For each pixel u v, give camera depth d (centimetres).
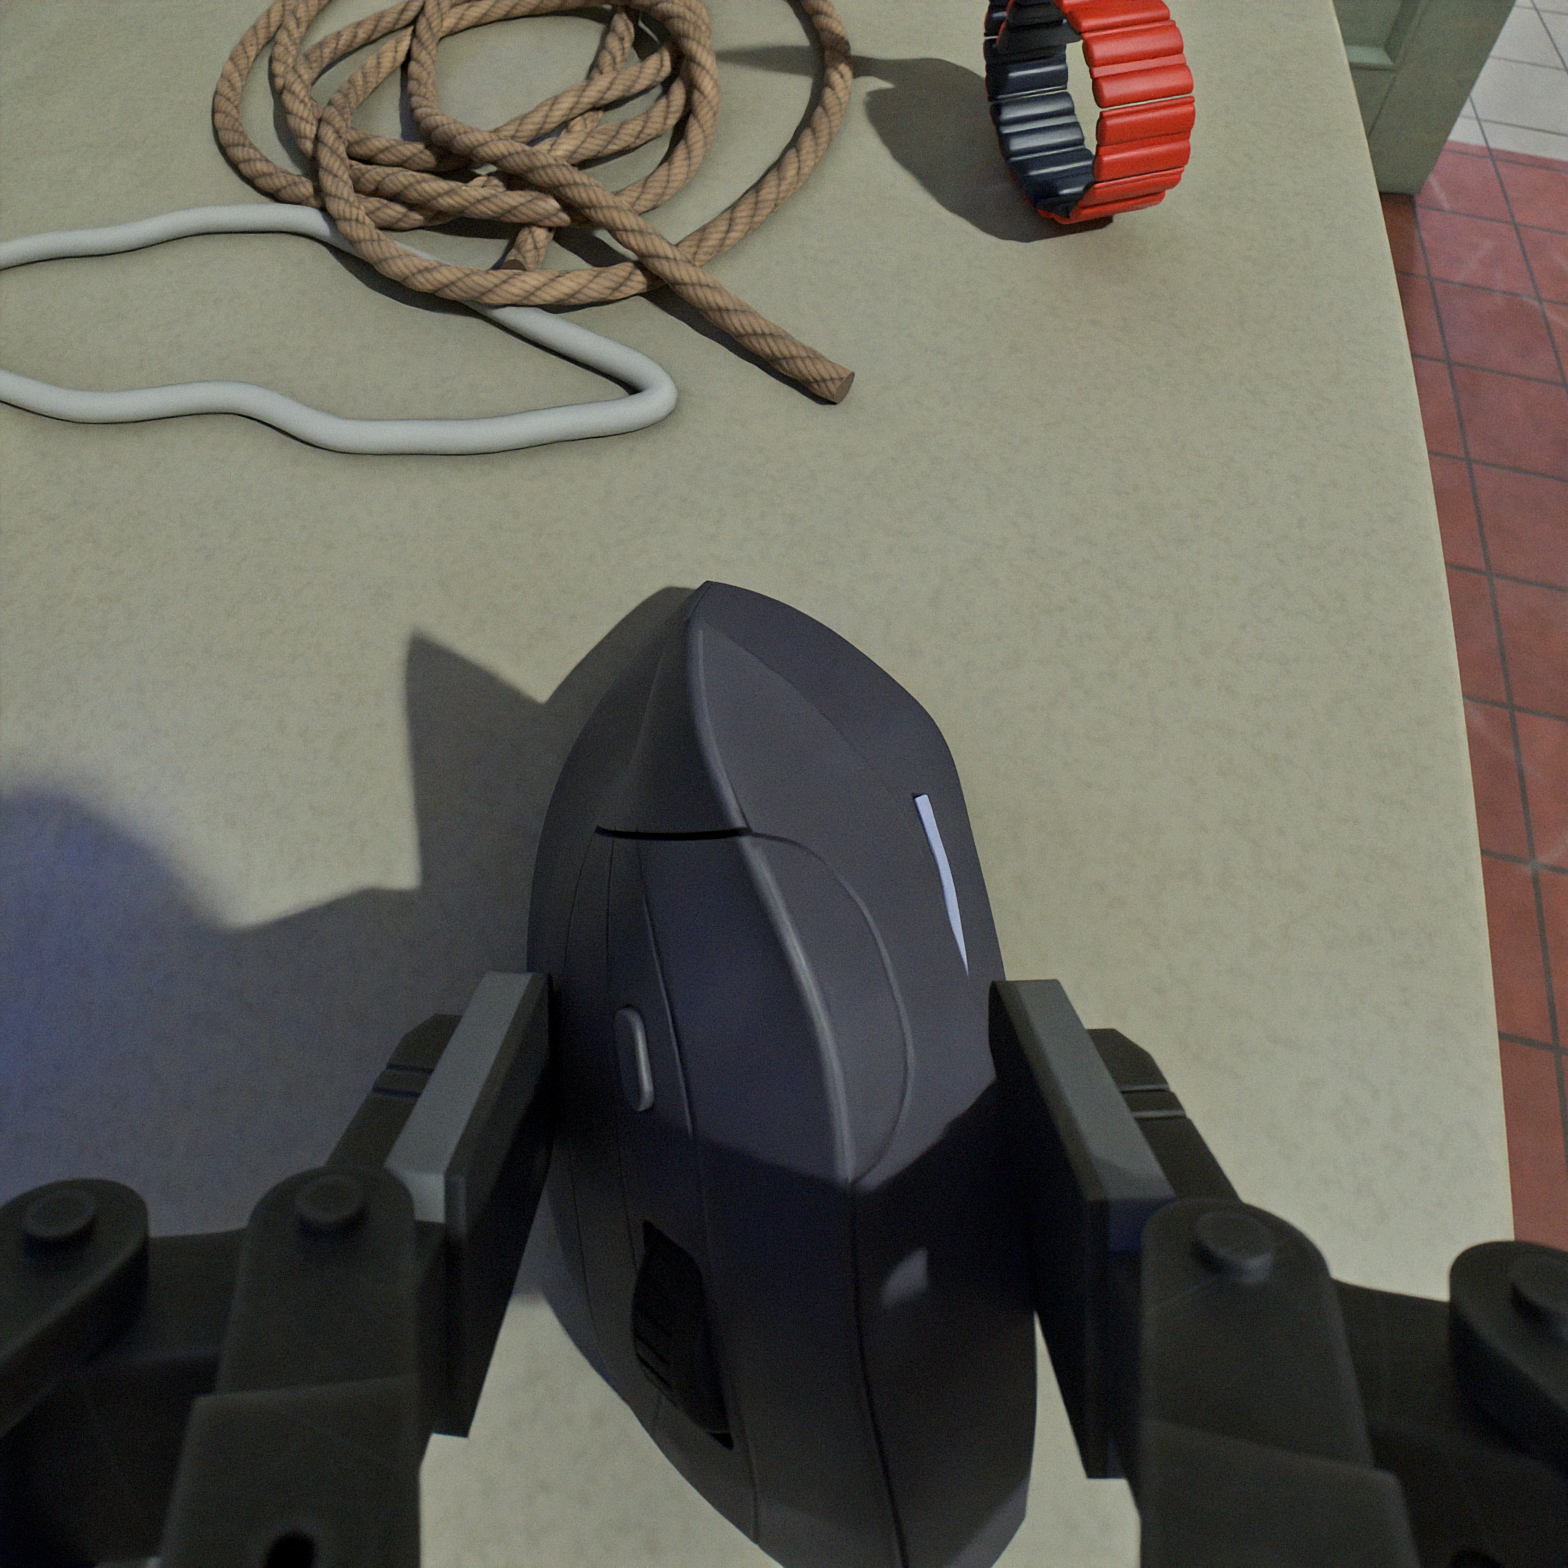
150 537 19.5
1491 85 154.6
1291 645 15.8
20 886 14.7
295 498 19.9
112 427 21.6
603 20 31.3
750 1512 7.5
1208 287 21.7
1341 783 14.1
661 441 20.3
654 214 25.0
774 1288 7.2
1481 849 78.4
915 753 14.5
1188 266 22.2
